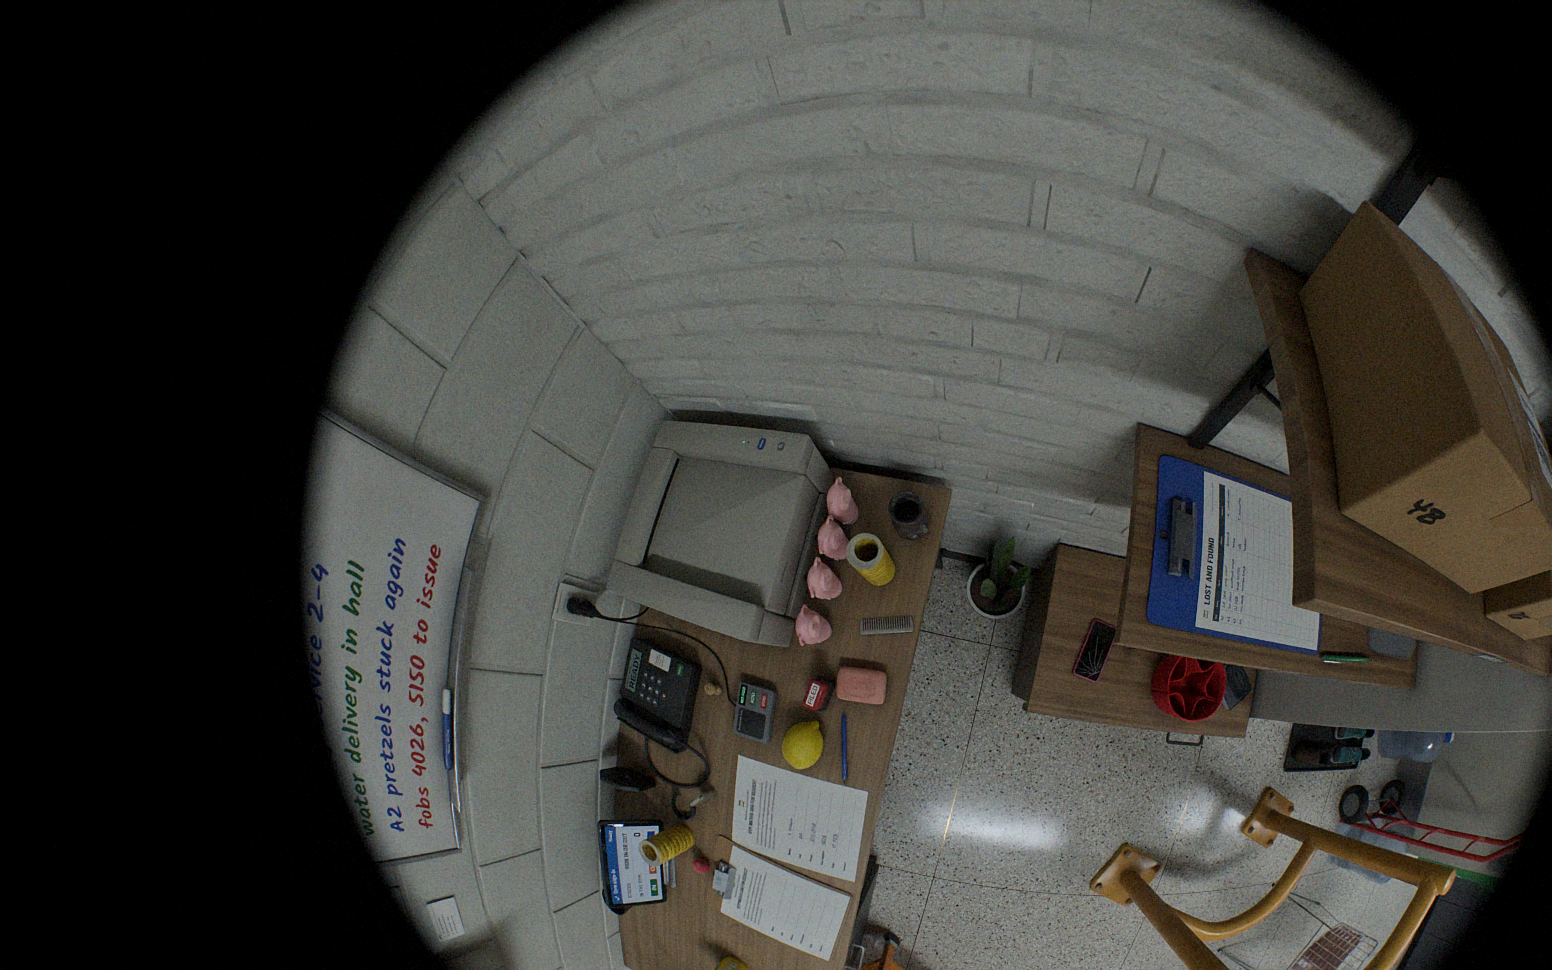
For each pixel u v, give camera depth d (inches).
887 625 33.45
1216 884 50.78
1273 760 55.24
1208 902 50.00
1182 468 21.74
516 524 19.18
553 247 12.62
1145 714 41.85
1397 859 21.32
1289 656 19.30
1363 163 4.02
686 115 7.48
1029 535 46.89
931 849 55.62
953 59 6.18
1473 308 3.72
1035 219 12.19
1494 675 9.93
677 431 29.91
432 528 11.75
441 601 12.80
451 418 11.92
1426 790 39.33
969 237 13.60
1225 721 41.01
